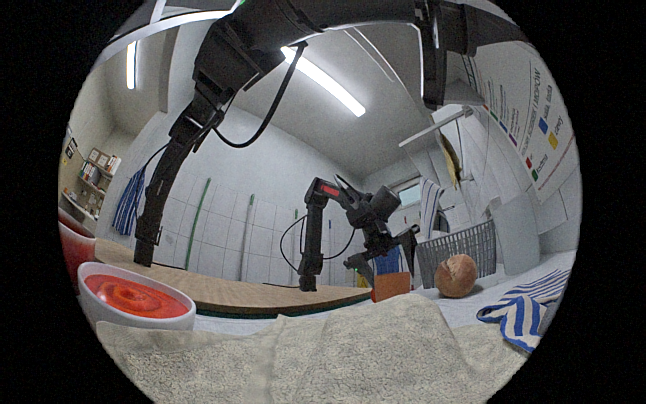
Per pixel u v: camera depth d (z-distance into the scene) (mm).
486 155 349
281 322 141
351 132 1861
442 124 403
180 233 765
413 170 2019
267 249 1215
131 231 455
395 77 589
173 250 684
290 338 82
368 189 2632
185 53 479
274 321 159
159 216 218
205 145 1088
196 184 957
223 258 938
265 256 1178
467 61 141
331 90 1272
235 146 184
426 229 611
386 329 58
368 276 237
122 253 128
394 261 1796
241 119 1449
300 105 1516
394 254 1855
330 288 571
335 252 1732
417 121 1547
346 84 1263
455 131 660
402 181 2224
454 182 544
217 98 121
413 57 249
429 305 72
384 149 2091
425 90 66
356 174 2706
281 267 1235
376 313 83
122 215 407
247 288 383
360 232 2209
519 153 122
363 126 1755
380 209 316
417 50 224
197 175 982
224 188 1126
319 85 1289
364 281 1843
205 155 1071
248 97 1356
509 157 179
